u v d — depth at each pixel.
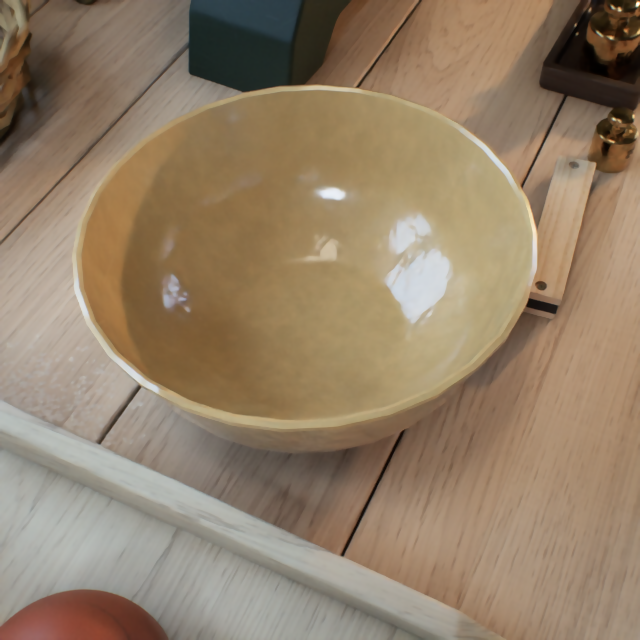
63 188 0.620
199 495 0.417
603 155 0.601
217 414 0.380
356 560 0.440
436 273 0.527
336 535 0.449
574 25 0.687
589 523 0.449
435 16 0.739
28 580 0.419
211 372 0.502
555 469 0.469
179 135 0.512
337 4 0.678
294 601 0.408
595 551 0.439
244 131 0.533
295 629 0.400
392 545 0.445
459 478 0.467
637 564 0.434
